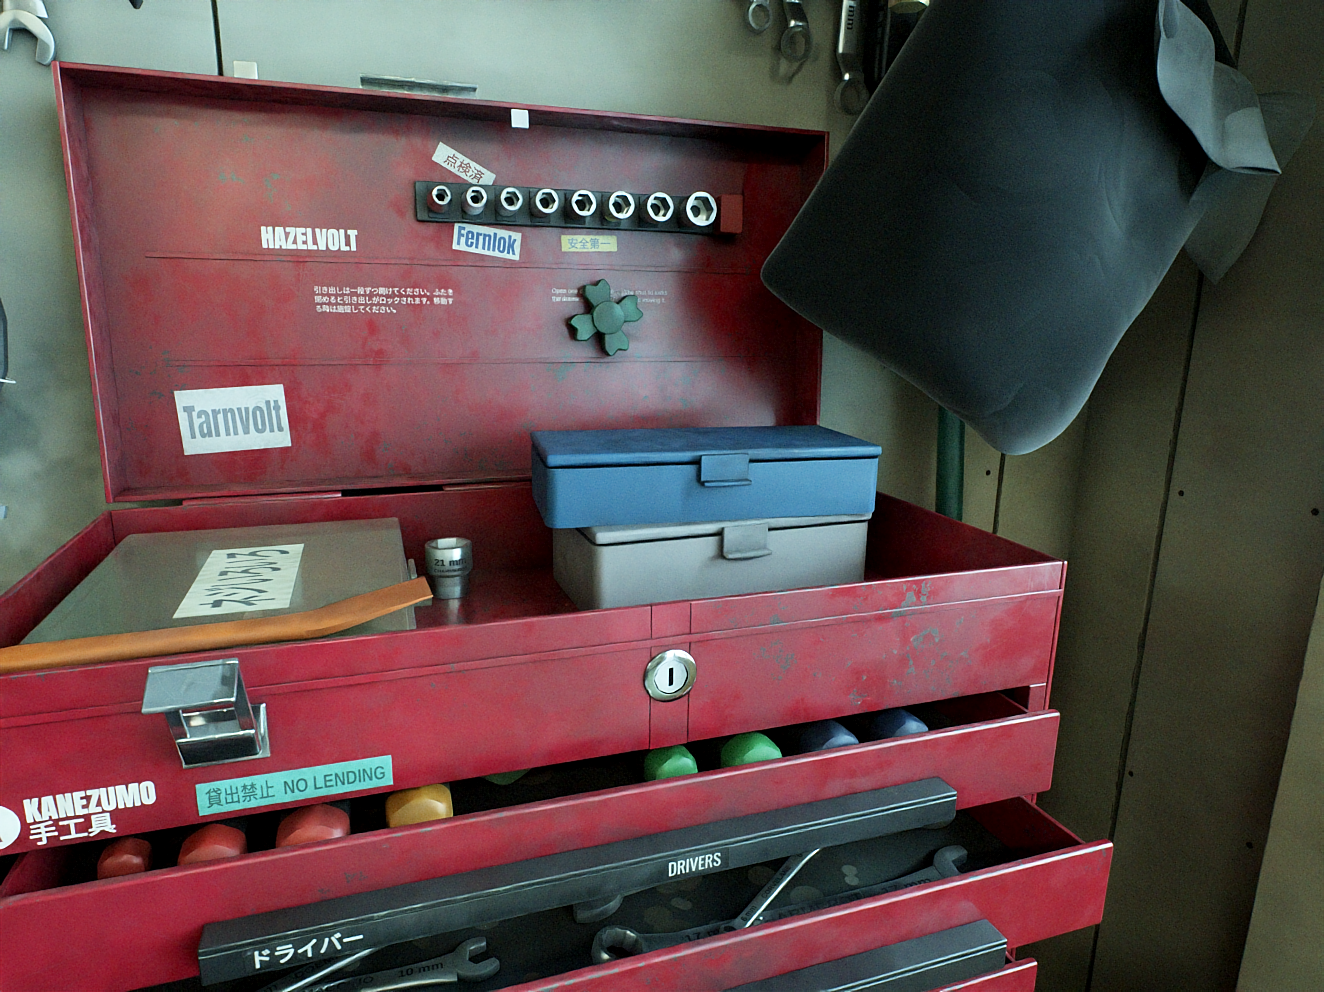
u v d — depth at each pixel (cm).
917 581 42.8
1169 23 49.9
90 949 30.8
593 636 37.5
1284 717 71.6
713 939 35.1
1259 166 50.9
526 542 63.2
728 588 54.1
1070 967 96.0
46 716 30.8
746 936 35.4
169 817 33.2
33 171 55.2
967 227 51.5
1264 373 71.5
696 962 34.8
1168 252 54.2
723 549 52.9
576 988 33.1
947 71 51.1
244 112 56.4
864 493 55.6
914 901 38.1
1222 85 54.7
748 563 54.3
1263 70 70.0
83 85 52.9
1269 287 70.6
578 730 38.3
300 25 58.3
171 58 56.3
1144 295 53.8
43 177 55.5
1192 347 77.6
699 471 52.4
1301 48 67.1
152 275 56.3
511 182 62.8
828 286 57.2
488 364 64.5
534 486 57.6
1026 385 53.8
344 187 59.2
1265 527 72.2
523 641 36.4
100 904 30.5
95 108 53.7
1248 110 53.7
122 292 55.9
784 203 70.2
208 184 56.5
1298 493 69.4
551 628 36.7
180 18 56.0
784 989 35.6
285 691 33.5
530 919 41.8
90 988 31.1
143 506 61.8
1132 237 53.1
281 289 59.0
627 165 65.4
